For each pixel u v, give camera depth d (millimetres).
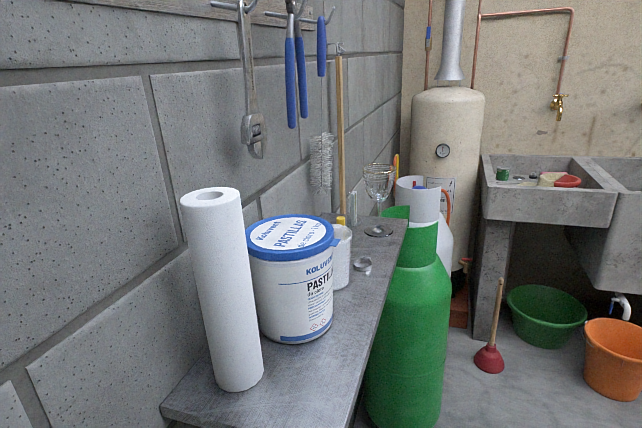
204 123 500
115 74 371
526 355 1982
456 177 1925
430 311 1247
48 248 317
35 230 306
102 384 380
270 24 643
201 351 535
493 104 2136
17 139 289
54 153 316
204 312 435
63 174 324
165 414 461
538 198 1665
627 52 1873
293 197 806
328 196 1044
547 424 1621
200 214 379
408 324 1260
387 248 795
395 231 868
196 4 462
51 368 328
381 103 1679
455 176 1923
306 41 807
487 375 1873
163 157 440
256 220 660
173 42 435
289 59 612
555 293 2162
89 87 341
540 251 2360
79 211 341
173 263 466
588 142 2064
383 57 1636
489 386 1812
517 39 1989
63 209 327
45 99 306
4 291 289
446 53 1840
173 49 435
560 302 2145
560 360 1941
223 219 387
